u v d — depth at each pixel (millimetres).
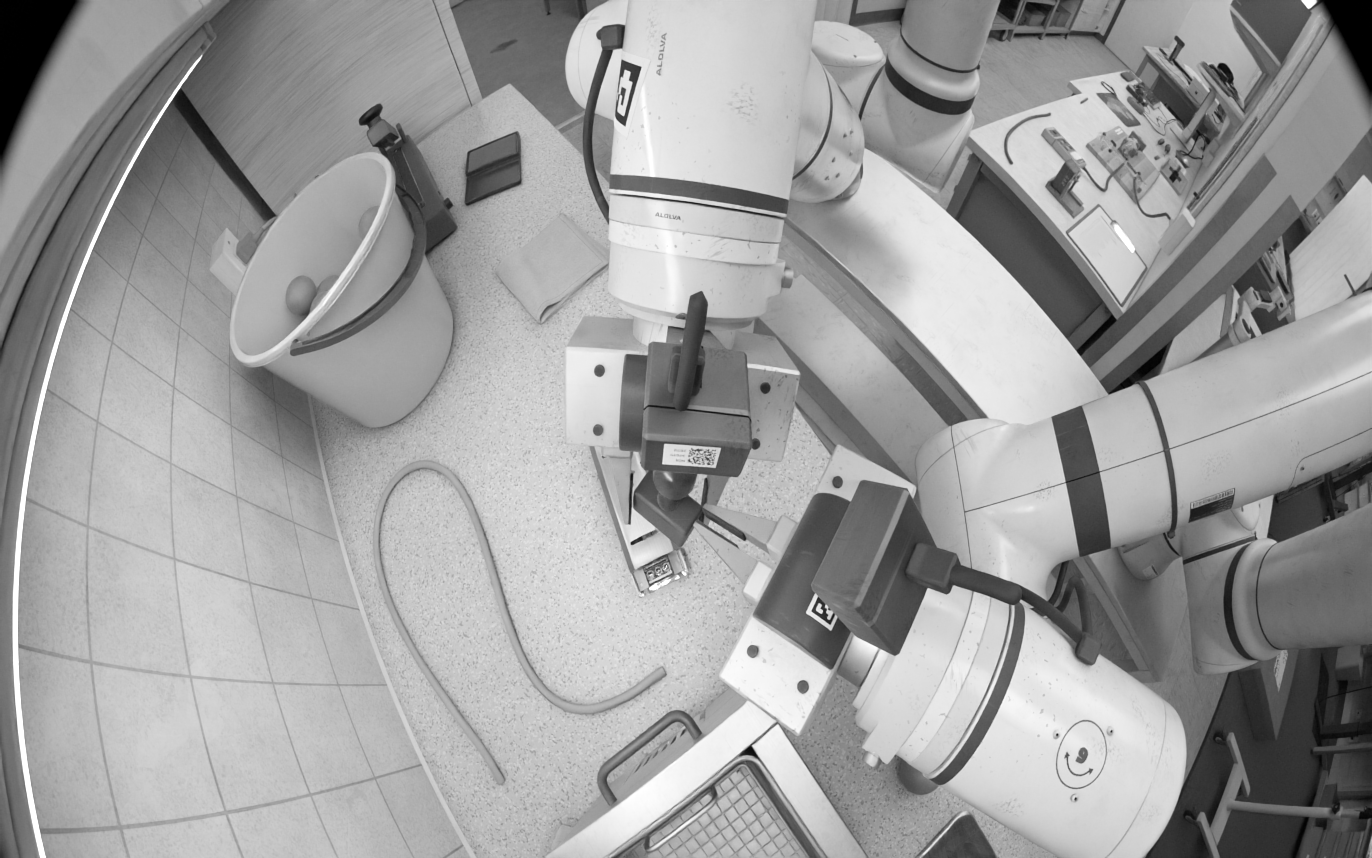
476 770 465
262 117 433
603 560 521
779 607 219
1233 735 1027
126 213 176
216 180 400
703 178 181
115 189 56
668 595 511
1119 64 2762
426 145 734
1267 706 995
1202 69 534
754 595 266
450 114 750
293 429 510
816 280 1673
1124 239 832
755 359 256
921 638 198
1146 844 125
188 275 312
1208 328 811
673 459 178
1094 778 146
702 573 516
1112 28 2601
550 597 512
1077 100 1042
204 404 316
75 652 88
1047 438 268
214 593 260
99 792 73
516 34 2337
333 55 462
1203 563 434
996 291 770
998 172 899
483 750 463
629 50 166
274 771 245
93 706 92
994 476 294
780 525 275
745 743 283
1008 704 173
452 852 411
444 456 556
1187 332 800
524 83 2117
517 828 449
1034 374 725
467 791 458
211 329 354
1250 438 142
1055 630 190
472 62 2267
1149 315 705
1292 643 219
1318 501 1384
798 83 173
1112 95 1147
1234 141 546
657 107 168
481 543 518
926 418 1183
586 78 293
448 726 477
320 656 383
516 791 460
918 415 1186
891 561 150
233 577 294
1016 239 1029
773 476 540
